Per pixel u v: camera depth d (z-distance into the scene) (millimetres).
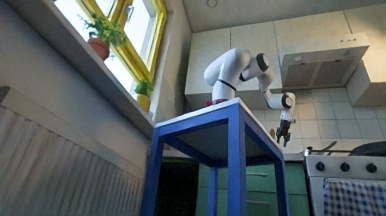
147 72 1482
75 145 647
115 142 997
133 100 960
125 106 988
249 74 1199
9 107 461
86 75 803
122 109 1020
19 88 573
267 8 2145
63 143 599
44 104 645
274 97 1424
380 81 1356
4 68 538
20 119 484
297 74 1663
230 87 879
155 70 1647
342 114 1624
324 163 993
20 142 485
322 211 904
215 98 878
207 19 2360
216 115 601
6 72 542
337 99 1690
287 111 1406
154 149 739
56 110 686
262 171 1079
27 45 598
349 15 1667
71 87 750
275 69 1641
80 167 658
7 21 548
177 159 1276
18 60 573
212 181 1008
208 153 973
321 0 1995
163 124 763
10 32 555
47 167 551
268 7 2134
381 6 1616
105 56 840
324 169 981
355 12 1663
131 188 952
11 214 460
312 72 1620
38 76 628
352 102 1619
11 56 555
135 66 1358
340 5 2012
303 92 1807
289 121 1396
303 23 1769
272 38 1794
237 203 450
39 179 527
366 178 916
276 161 835
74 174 637
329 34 1640
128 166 928
